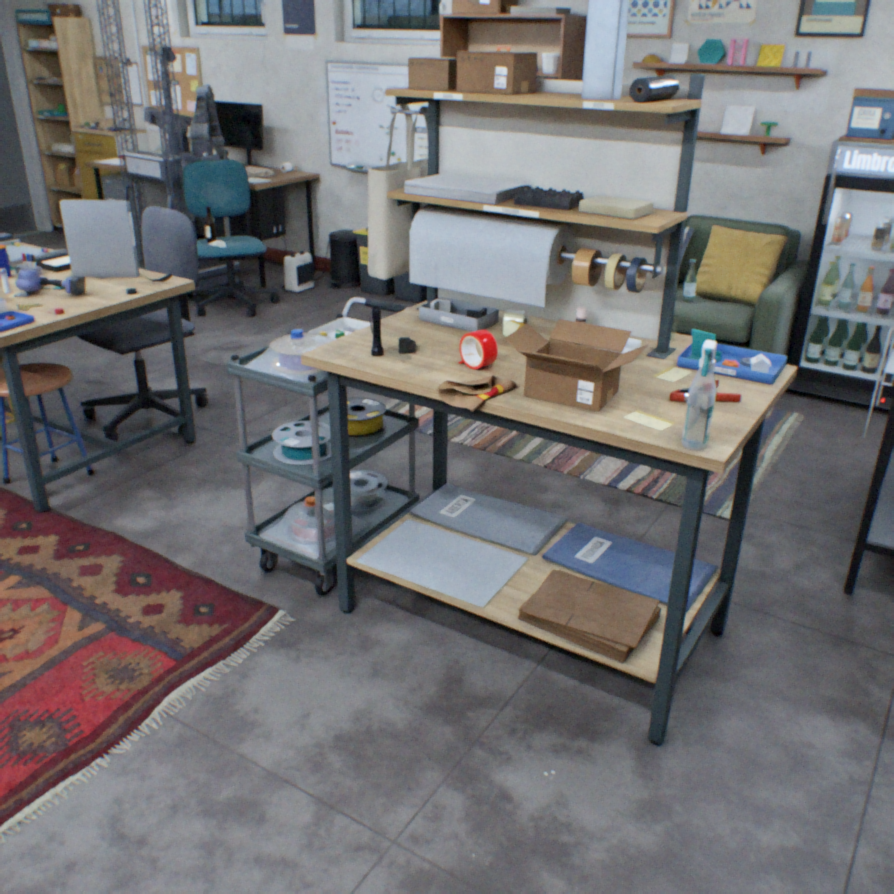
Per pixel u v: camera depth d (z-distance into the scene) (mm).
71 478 3656
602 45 2124
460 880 1965
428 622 2810
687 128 2233
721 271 4599
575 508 3487
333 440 2577
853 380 4376
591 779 2234
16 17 7092
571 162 2454
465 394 2195
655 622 2471
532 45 5208
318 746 2323
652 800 2176
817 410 4419
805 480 3731
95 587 2946
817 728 2408
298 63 6188
